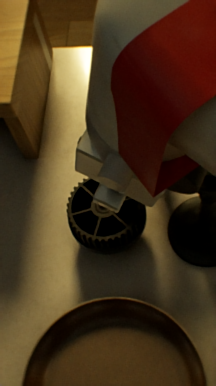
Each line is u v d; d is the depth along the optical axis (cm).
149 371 64.7
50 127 81.3
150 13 22.7
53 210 75.6
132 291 69.5
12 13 69.3
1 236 74.9
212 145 24.0
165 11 22.8
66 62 86.0
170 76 22.1
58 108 82.5
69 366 66.1
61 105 82.7
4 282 72.1
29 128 74.7
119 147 31.2
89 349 66.6
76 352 66.7
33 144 76.7
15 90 65.2
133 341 66.4
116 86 24.5
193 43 22.3
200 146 24.5
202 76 22.0
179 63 22.1
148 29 22.6
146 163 28.0
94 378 65.1
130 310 67.0
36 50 77.4
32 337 68.6
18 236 74.6
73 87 83.8
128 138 28.1
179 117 22.0
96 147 34.7
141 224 67.9
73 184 76.9
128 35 22.7
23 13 69.1
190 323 67.0
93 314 67.6
